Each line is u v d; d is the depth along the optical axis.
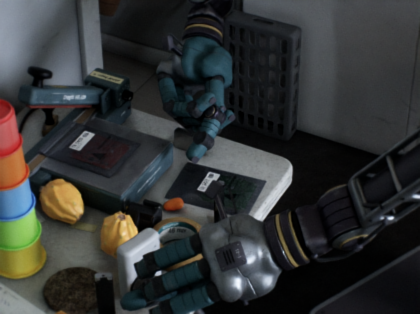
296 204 3.217
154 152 2.115
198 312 2.388
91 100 2.178
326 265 3.011
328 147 3.434
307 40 3.274
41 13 2.351
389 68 3.183
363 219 1.484
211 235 1.536
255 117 3.457
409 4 3.025
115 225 1.902
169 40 2.097
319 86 3.351
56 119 2.278
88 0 2.477
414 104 3.210
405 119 3.258
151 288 1.590
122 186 2.034
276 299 2.909
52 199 2.008
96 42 2.568
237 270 1.520
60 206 2.006
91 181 2.046
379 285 2.551
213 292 1.533
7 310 1.864
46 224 2.042
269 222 1.554
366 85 3.259
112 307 1.834
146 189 2.095
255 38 3.369
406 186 1.421
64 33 2.461
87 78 2.244
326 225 1.529
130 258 1.805
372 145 3.378
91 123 2.191
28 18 2.311
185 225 1.978
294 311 2.873
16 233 1.867
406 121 3.261
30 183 2.068
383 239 3.093
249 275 1.547
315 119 3.433
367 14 3.114
